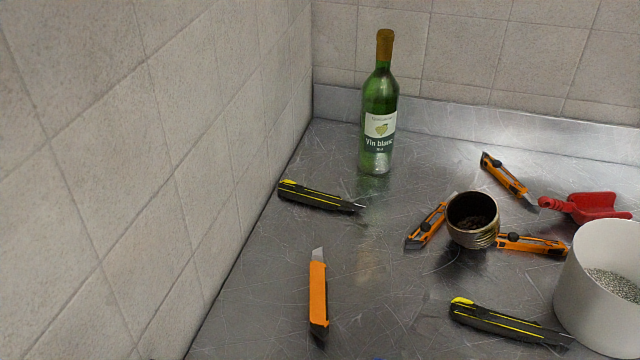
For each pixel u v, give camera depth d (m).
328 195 0.978
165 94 0.564
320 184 1.027
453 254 0.881
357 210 0.949
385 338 0.752
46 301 0.435
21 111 0.374
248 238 0.927
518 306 0.797
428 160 1.090
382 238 0.910
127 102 0.498
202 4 0.610
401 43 1.063
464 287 0.826
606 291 0.662
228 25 0.690
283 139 1.033
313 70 1.161
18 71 0.365
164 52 0.547
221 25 0.669
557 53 0.989
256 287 0.825
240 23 0.727
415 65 1.085
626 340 0.693
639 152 1.054
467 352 0.734
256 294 0.814
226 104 0.729
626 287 0.797
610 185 1.026
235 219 0.845
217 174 0.741
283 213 0.960
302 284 0.830
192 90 0.623
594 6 0.919
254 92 0.828
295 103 1.072
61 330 0.461
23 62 0.368
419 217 0.953
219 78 0.691
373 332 0.760
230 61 0.716
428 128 1.156
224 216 0.795
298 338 0.752
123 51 0.478
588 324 0.714
